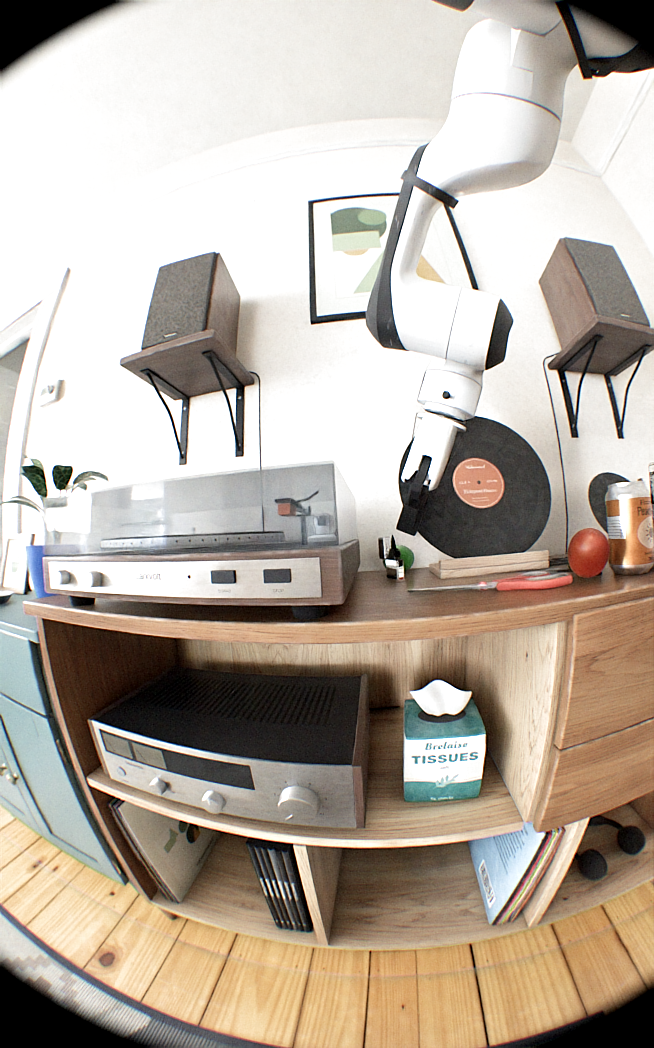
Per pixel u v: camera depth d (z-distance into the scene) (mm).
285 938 283
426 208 231
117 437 783
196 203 822
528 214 689
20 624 389
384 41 366
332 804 305
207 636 298
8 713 373
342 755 332
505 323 293
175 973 176
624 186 568
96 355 816
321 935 274
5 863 245
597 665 252
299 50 407
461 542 522
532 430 670
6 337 975
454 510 540
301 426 726
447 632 275
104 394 800
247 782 316
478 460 564
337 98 663
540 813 249
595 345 506
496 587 356
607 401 649
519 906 266
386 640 281
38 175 581
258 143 823
